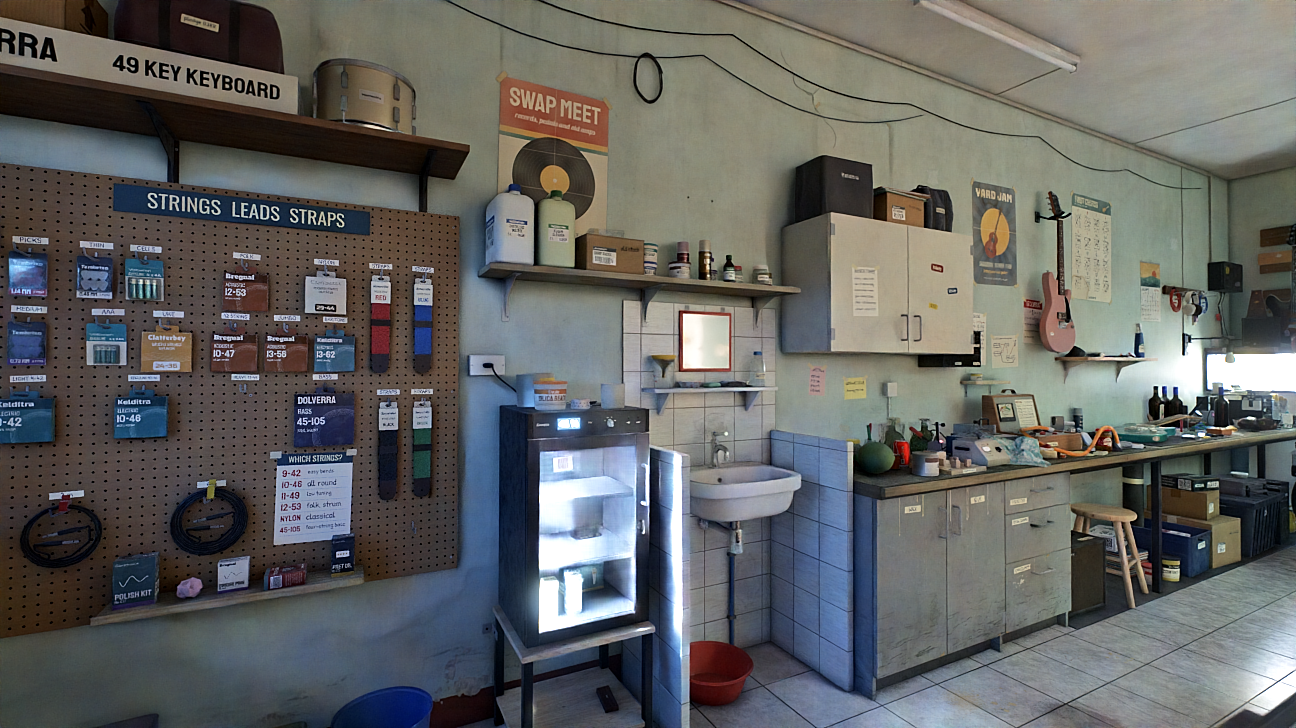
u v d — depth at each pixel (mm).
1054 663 2400
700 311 2423
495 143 2051
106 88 1339
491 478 2032
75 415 1513
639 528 1829
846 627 2190
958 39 2828
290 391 1736
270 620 1725
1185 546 3375
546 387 1801
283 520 1723
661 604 1967
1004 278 3447
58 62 1308
